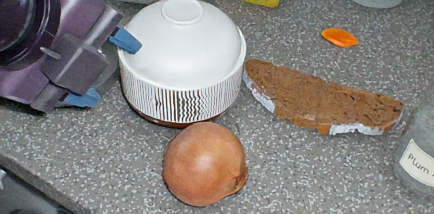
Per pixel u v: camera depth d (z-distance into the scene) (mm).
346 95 584
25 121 547
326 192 510
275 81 590
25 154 519
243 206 494
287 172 523
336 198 506
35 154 519
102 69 385
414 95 606
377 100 576
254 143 545
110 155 524
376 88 610
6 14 321
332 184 517
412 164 494
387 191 515
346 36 658
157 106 499
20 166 513
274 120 568
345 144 552
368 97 579
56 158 518
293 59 635
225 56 488
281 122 567
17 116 550
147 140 540
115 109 565
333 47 654
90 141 534
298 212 493
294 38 661
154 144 537
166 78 476
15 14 327
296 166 529
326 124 547
